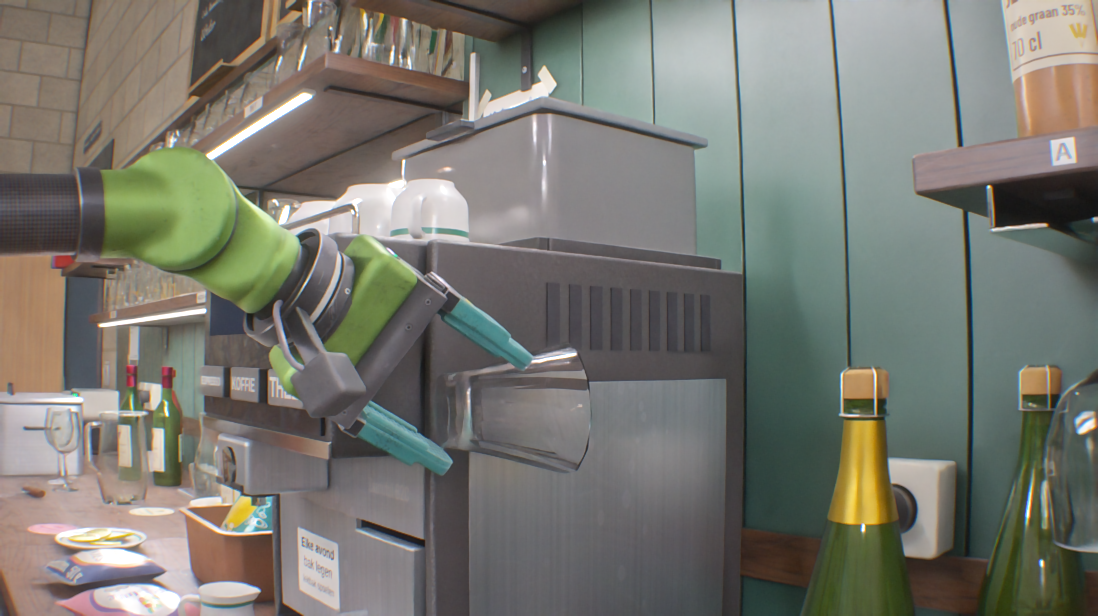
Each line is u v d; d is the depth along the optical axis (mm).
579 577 660
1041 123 501
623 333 706
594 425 678
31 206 362
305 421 575
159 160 408
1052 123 494
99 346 3555
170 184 407
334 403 395
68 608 912
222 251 432
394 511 623
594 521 673
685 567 737
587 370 679
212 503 1535
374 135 1518
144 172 405
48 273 4339
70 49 4616
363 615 631
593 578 669
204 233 408
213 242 409
